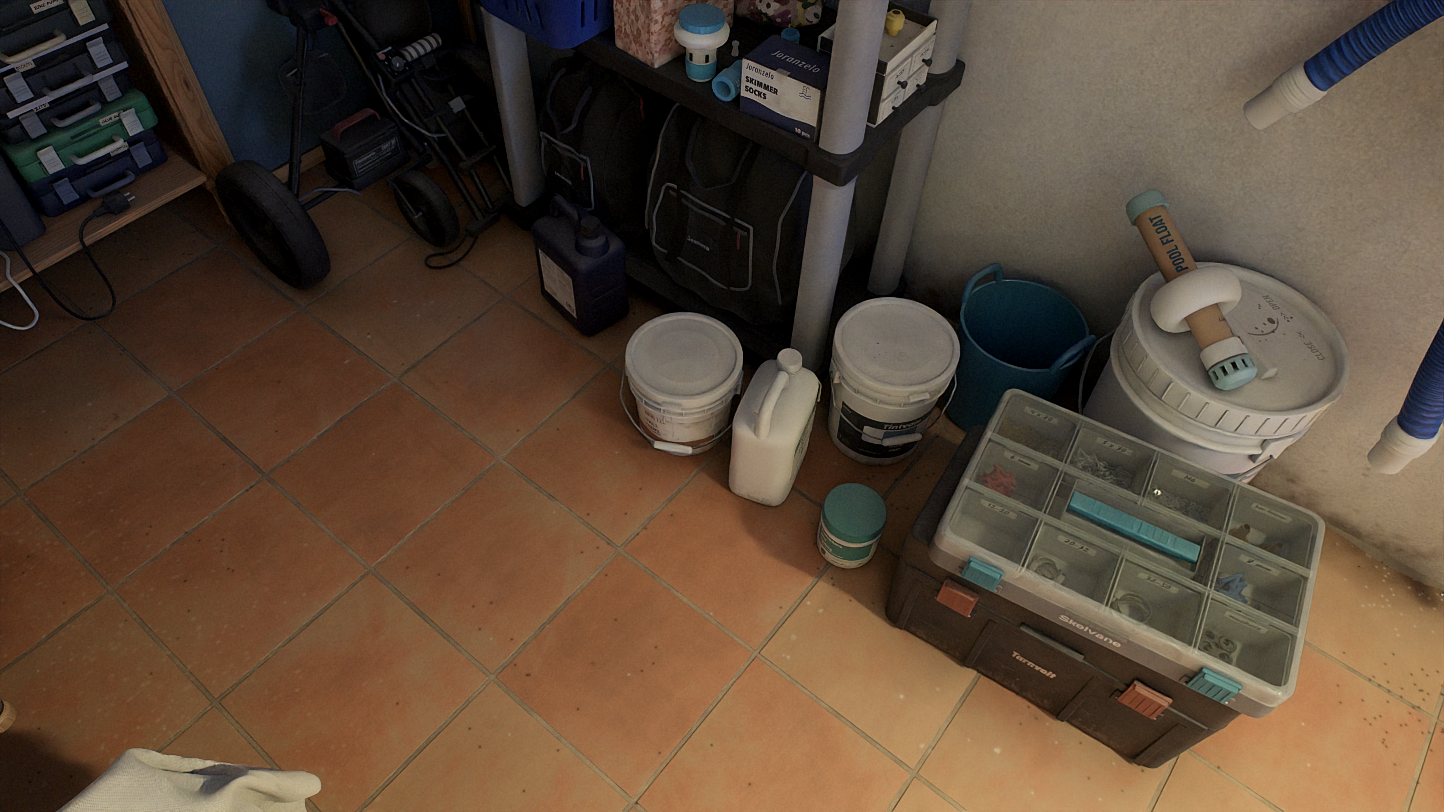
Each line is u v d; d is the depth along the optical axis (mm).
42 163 1857
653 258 2145
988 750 1544
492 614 1670
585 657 1625
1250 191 1532
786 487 1782
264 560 1724
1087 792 1506
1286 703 1606
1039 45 1609
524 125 2082
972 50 1698
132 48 2149
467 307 2131
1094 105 1617
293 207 1946
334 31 2276
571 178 2024
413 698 1572
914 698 1594
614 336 2088
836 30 1347
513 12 1677
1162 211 1507
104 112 1910
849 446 1869
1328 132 1405
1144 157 1617
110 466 1842
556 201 1948
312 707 1559
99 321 2076
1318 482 1789
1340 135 1398
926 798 1494
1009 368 1728
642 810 1473
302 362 2018
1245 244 1594
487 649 1629
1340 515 1801
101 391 1956
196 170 2071
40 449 1862
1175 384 1440
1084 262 1823
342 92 2111
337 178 2114
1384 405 1611
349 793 1476
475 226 2224
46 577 1692
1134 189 1665
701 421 1797
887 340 1743
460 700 1572
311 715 1550
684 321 1844
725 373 1764
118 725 1532
